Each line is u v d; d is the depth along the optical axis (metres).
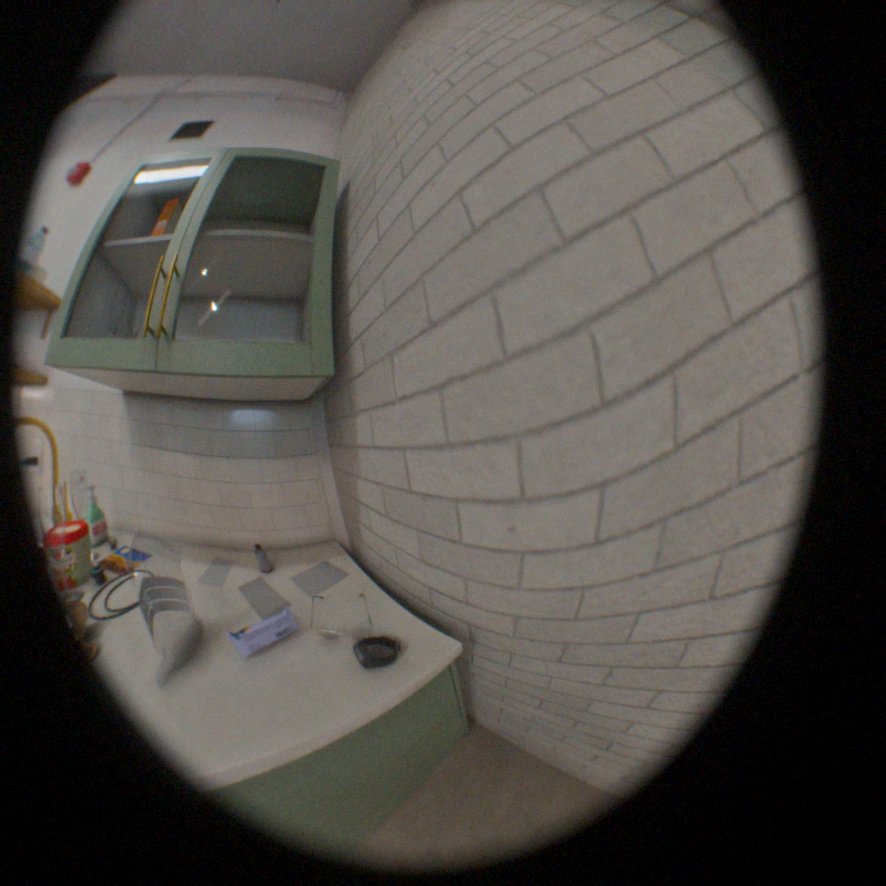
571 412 0.157
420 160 0.332
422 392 0.321
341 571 0.396
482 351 0.244
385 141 0.451
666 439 0.051
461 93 0.238
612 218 0.103
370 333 0.445
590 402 0.140
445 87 0.268
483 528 0.225
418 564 0.321
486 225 0.234
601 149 0.086
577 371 0.154
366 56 0.910
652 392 0.076
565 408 0.163
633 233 0.084
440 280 0.296
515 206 0.200
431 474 0.303
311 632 0.143
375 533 0.451
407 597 0.350
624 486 0.088
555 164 0.146
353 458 0.524
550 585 0.125
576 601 0.082
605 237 0.116
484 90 0.198
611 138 0.066
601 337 0.132
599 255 0.126
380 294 0.418
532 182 0.177
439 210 0.296
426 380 0.315
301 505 0.552
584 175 0.119
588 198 0.123
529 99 0.142
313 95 0.970
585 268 0.142
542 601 0.124
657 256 0.061
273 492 0.493
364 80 0.958
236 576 0.169
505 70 0.150
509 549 0.189
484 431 0.238
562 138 0.126
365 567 0.534
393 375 0.379
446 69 0.258
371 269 0.451
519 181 0.191
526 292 0.199
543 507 0.166
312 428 0.670
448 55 0.244
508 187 0.204
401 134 0.390
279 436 0.573
